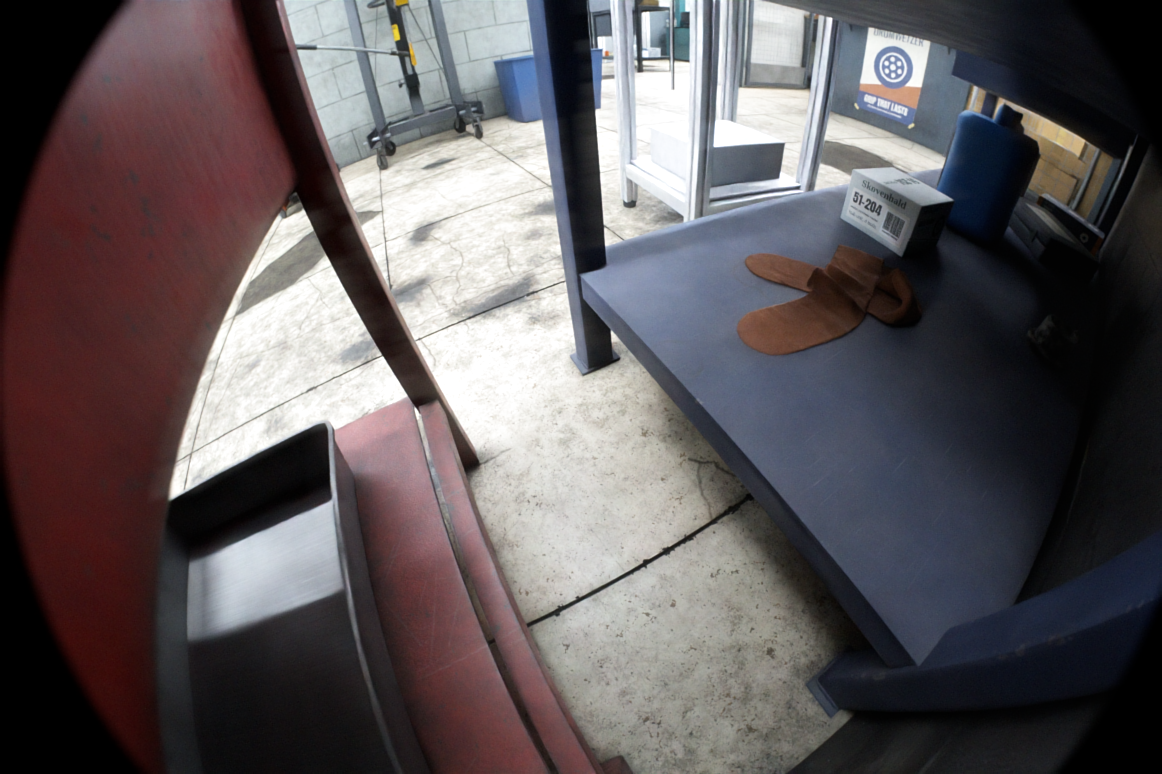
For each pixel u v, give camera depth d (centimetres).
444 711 22.1
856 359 38.5
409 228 116.7
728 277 49.7
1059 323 34.4
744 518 47.7
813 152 77.2
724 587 42.0
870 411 33.8
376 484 36.1
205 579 27.0
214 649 22.1
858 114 224.5
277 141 18.3
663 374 41.4
